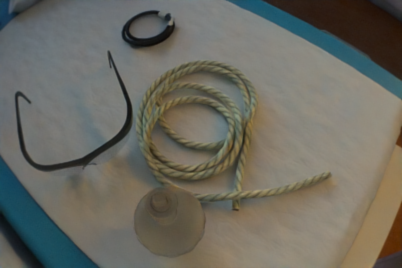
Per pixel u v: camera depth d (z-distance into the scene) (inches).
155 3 22.71
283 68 19.78
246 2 23.09
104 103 18.06
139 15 21.20
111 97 18.30
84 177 15.81
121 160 16.36
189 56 20.00
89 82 18.84
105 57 19.90
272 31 21.41
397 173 21.08
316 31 21.82
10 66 19.57
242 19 21.96
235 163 16.43
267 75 19.42
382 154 16.89
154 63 19.67
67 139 16.82
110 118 17.55
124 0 22.87
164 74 18.68
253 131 17.46
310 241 14.49
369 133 17.62
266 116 17.90
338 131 17.54
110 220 14.77
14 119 17.35
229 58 20.00
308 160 16.62
